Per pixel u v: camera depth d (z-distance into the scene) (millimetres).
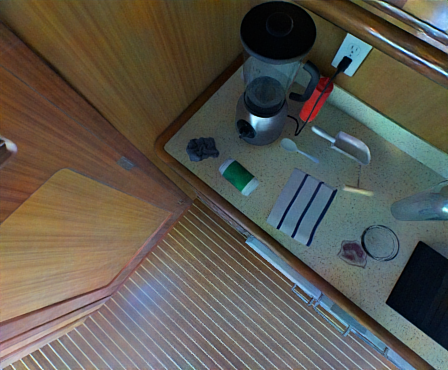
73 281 949
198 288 1482
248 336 1406
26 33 323
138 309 1450
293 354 1379
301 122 779
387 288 637
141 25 457
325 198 699
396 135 717
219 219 1601
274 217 678
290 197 702
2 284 620
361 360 1369
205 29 614
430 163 715
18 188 465
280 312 1441
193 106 777
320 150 750
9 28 300
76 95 430
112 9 394
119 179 733
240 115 657
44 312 893
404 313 612
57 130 454
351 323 751
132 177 788
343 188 705
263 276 1499
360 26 271
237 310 1446
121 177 735
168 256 1536
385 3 244
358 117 761
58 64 381
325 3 277
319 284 625
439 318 608
